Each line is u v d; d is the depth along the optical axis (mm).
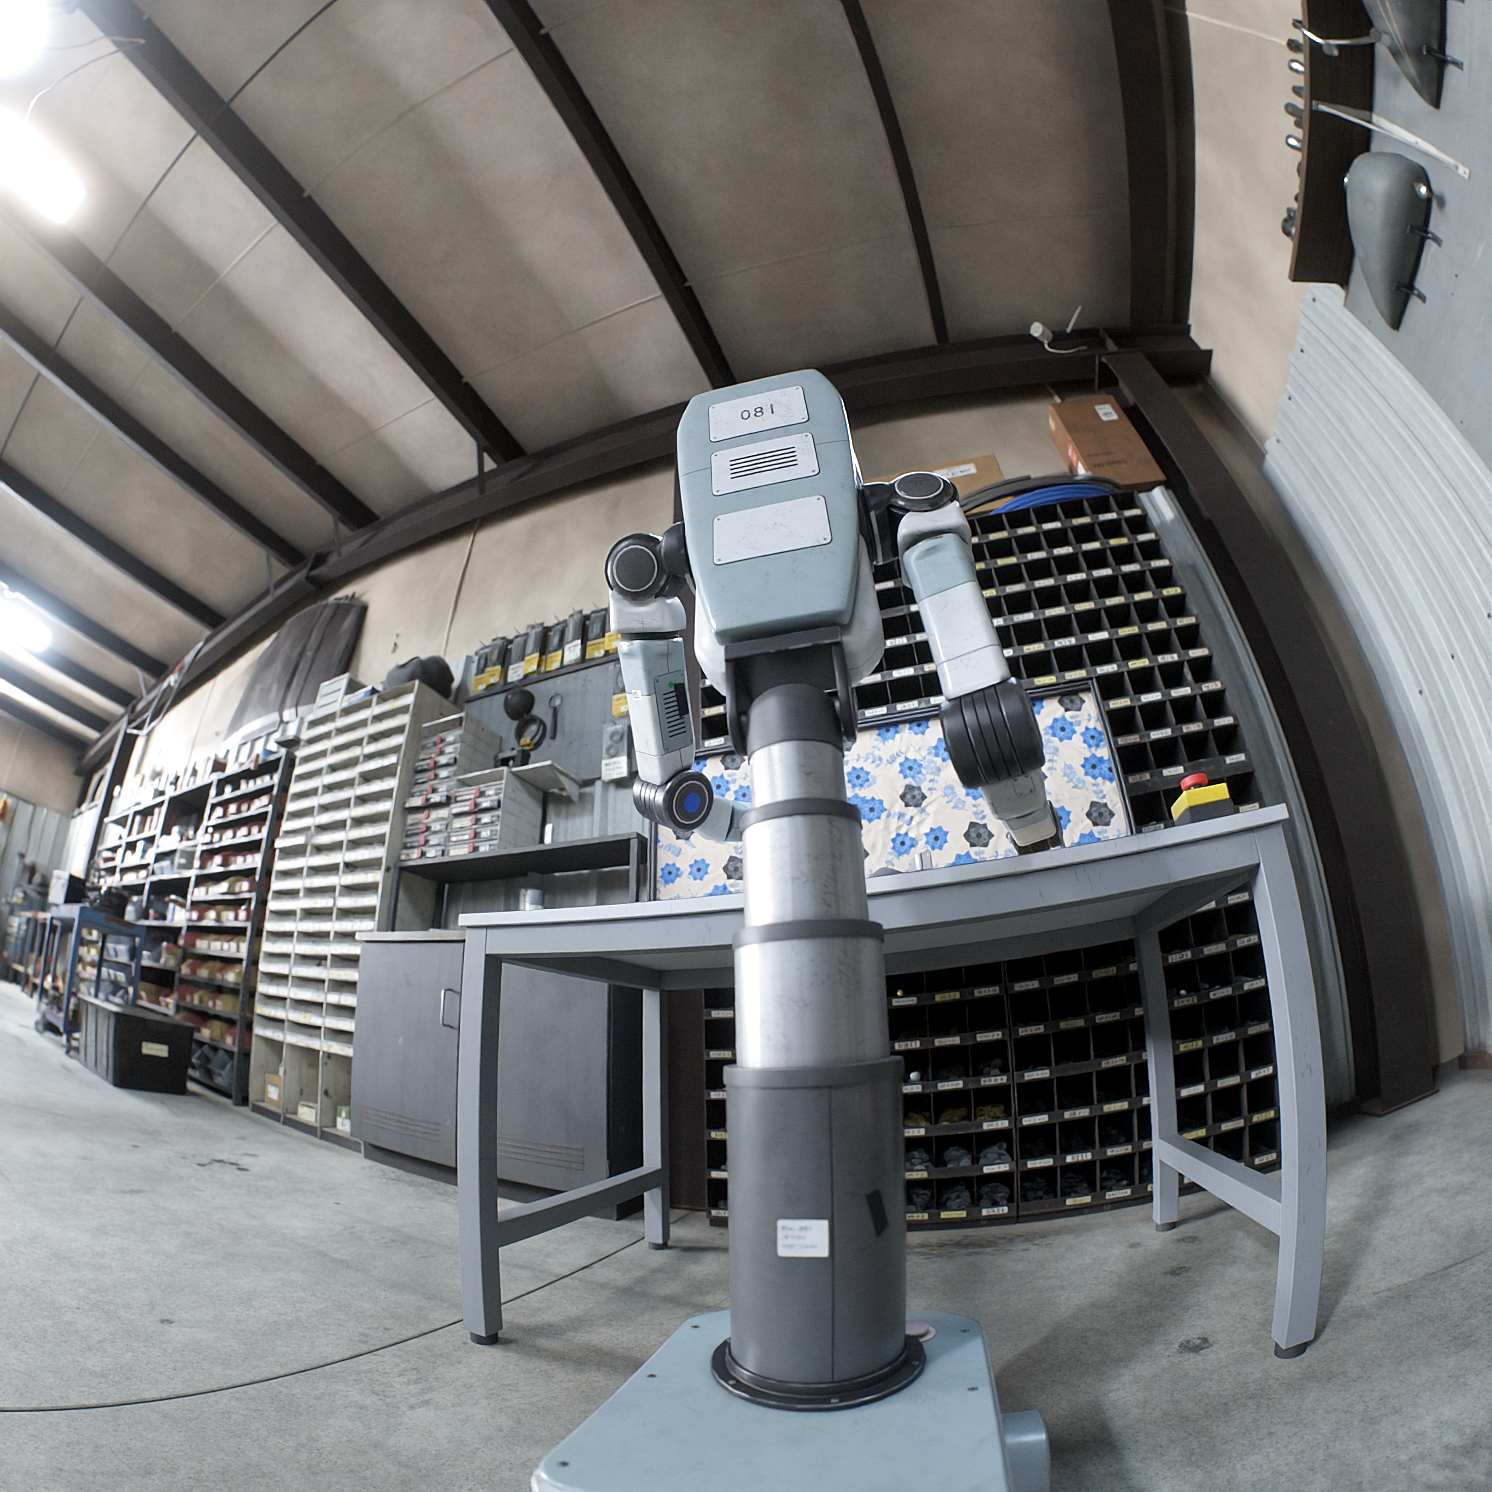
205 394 2856
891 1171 447
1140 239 1849
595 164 1927
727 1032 1838
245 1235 889
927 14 1255
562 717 2755
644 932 893
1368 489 1255
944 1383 340
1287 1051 521
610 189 2046
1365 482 1259
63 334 2187
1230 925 1401
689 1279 1070
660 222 2370
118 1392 259
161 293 2233
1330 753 1394
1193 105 1174
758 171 2071
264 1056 2388
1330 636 1756
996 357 2600
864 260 2464
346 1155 1854
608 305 2813
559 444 3506
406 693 2866
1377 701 1591
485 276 2592
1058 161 1748
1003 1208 1209
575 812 2588
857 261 2474
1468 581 893
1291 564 1916
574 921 936
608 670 2758
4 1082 1151
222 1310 561
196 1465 218
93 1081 1742
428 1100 1799
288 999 2354
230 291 2367
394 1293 826
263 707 3996
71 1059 1979
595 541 3439
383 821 2567
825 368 2913
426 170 1981
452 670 3276
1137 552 1728
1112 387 2437
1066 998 1608
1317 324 1155
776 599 698
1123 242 2034
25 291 1758
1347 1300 366
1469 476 773
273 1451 298
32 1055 1701
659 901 893
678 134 1915
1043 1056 1518
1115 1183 1182
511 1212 891
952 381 2641
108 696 5472
